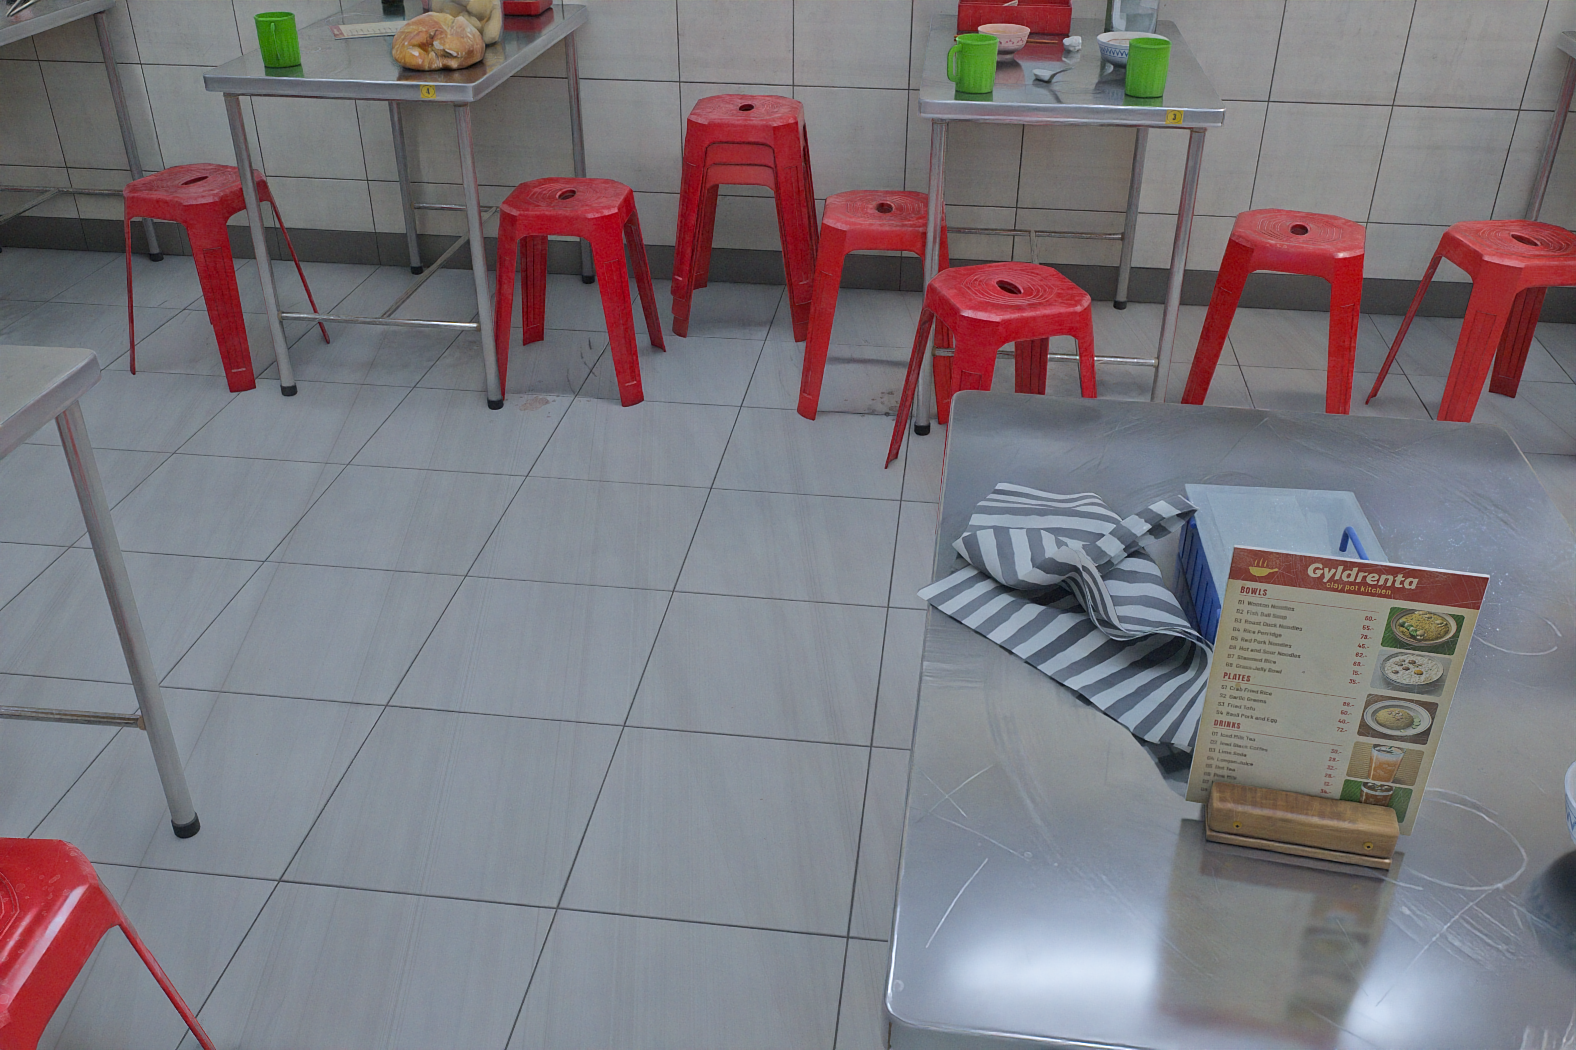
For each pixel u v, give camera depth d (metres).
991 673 1.120
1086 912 0.899
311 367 3.460
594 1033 1.728
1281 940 0.879
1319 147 3.584
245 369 3.325
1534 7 3.358
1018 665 1.130
